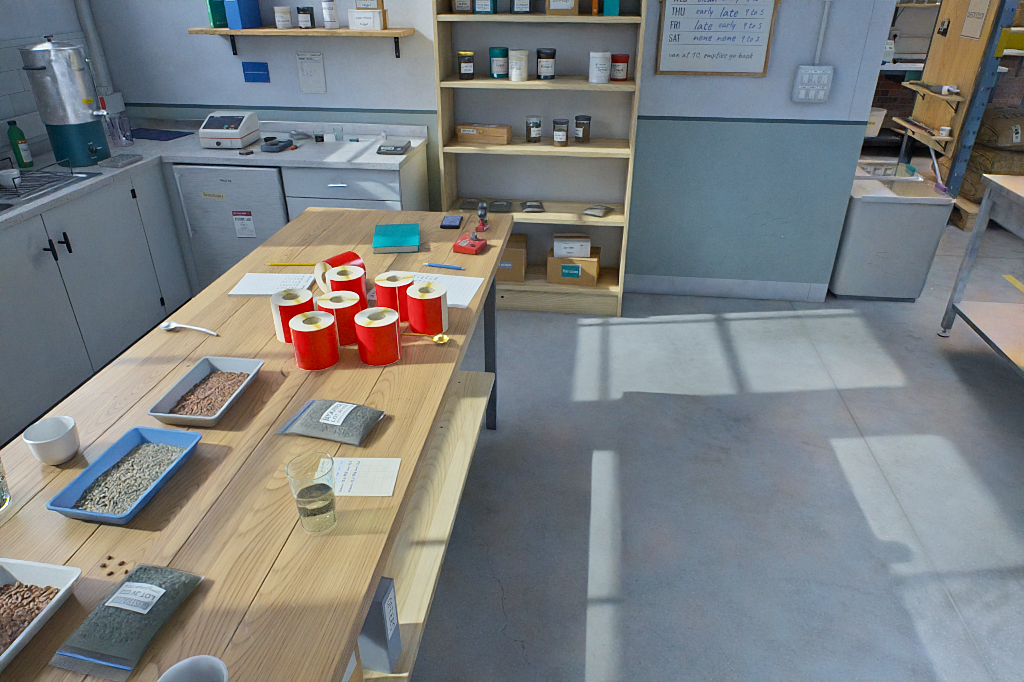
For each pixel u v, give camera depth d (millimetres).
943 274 4430
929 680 1898
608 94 3634
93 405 1445
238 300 1903
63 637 944
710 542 2353
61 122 3137
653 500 2538
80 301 3015
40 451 1234
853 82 3480
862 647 1990
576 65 3585
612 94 3631
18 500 1187
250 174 3455
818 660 1952
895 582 2201
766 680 1897
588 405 3090
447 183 3705
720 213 3877
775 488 2599
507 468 2699
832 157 3662
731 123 3644
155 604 962
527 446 2824
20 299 2696
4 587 1007
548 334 3690
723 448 2815
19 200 2792
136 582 992
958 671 1922
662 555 2300
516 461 2738
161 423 1388
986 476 2663
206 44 3784
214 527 1130
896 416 3020
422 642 2001
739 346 3578
